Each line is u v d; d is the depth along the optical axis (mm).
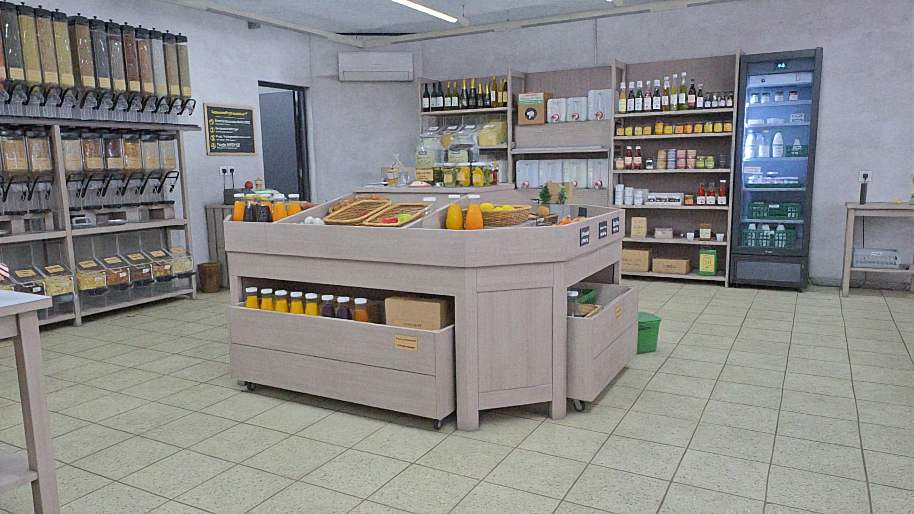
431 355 2680
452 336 2750
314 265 3047
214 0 5671
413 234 2743
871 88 5363
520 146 6586
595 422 2847
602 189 6243
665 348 3932
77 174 4672
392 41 6856
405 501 2214
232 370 3274
